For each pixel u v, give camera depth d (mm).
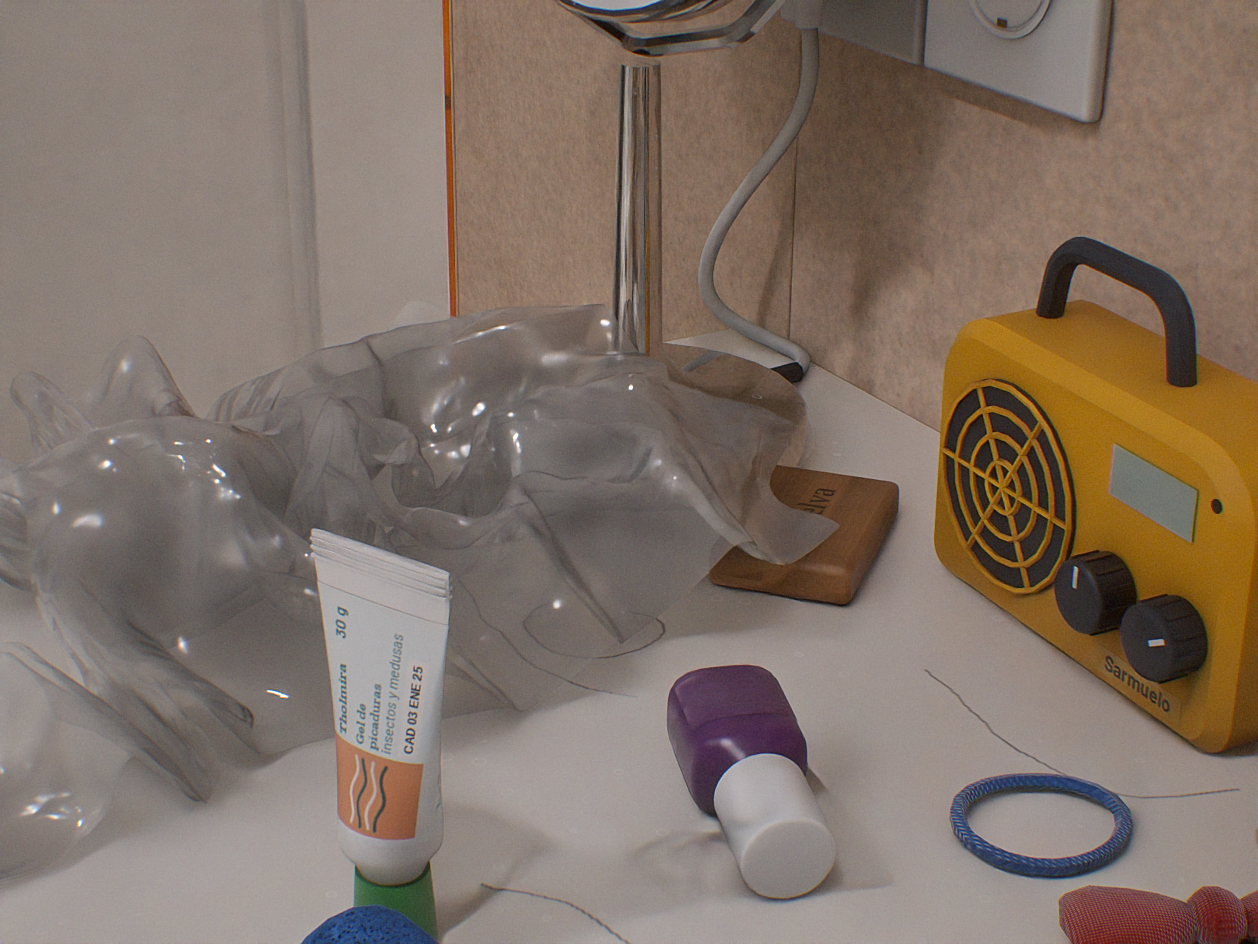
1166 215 670
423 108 1644
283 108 1613
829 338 841
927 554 694
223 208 1617
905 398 806
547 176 1014
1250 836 549
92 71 1543
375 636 472
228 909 517
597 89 957
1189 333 587
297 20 1590
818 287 840
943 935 510
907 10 746
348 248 1664
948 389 656
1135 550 588
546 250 1030
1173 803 563
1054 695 613
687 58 889
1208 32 639
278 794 563
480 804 559
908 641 641
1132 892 502
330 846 541
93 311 1610
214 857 536
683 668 625
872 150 793
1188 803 563
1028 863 530
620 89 722
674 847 542
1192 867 537
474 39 1050
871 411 801
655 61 723
